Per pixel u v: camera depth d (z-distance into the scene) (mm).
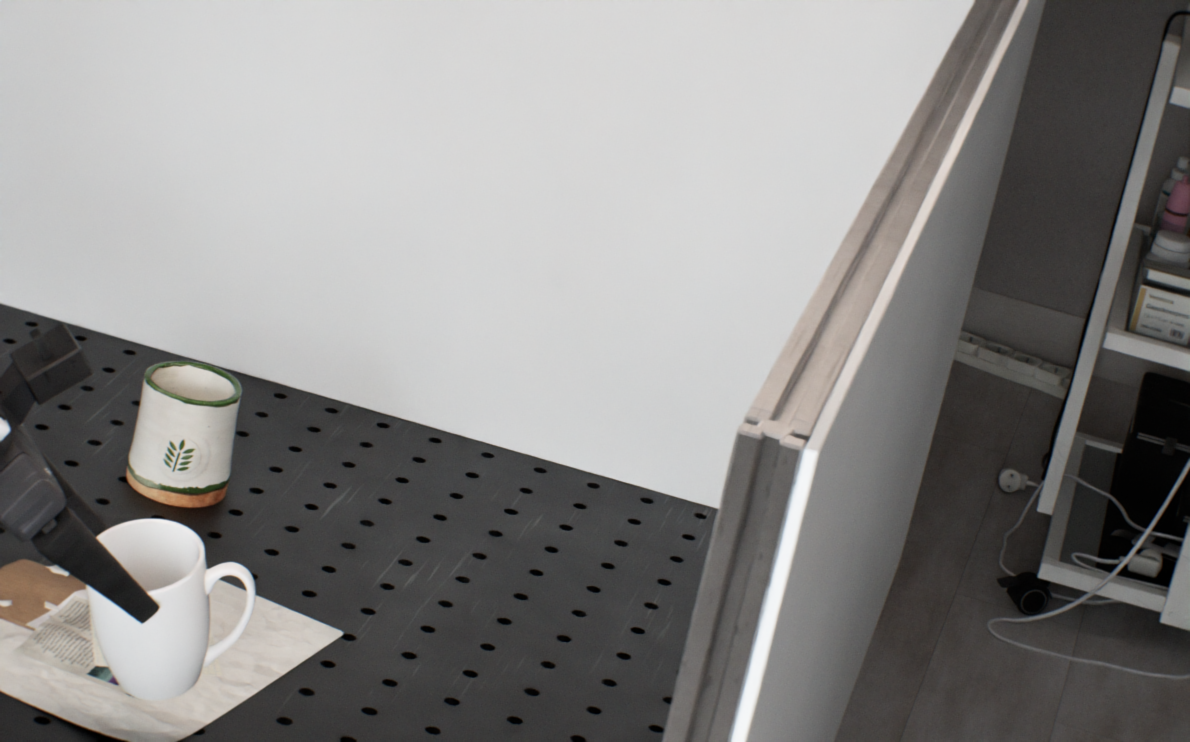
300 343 2740
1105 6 5208
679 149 2596
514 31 2596
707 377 2660
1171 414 4604
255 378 2759
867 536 1917
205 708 2171
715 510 2694
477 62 2613
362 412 2737
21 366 1906
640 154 2606
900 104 2538
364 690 2248
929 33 2512
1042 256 5384
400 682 2272
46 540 1896
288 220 2703
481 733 2224
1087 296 5386
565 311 2670
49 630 2214
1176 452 4616
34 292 2787
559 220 2643
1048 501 4589
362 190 2677
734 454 1269
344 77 2646
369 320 2717
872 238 1568
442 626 2373
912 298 1665
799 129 2566
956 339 2545
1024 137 5322
